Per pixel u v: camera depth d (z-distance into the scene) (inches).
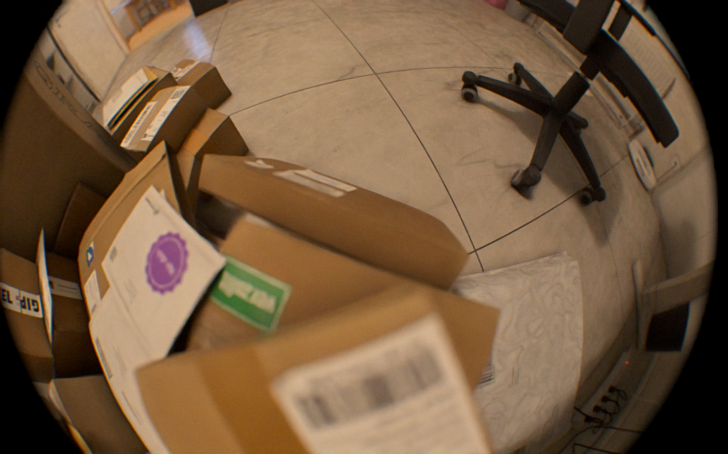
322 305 7.84
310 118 22.10
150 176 10.58
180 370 3.56
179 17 50.05
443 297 7.87
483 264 17.01
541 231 17.85
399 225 9.63
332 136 21.22
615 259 16.15
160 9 83.30
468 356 6.99
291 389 3.61
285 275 8.20
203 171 10.74
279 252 8.49
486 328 7.38
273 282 8.08
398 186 19.38
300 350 3.94
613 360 11.01
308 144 20.93
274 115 22.42
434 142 21.02
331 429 3.27
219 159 10.50
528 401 10.06
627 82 4.38
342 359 3.87
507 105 23.66
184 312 6.91
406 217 11.94
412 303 4.34
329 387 3.65
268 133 21.55
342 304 7.85
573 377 9.95
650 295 10.08
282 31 30.30
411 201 18.91
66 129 5.58
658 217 17.30
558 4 5.46
